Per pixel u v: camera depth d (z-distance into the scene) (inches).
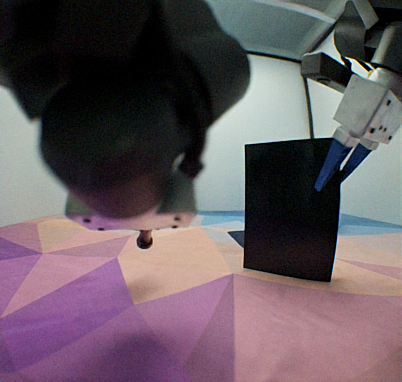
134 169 1.99
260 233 10.20
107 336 4.64
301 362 3.64
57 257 10.39
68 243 13.68
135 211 3.04
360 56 4.98
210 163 36.58
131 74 2.32
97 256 11.72
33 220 21.35
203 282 9.15
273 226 9.77
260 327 5.54
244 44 71.88
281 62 36.73
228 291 8.22
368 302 5.54
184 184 5.01
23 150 19.33
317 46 29.35
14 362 2.06
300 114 37.64
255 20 55.69
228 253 13.48
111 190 2.01
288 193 9.23
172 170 3.18
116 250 13.34
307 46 64.51
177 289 8.37
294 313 6.08
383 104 3.99
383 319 4.23
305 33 58.38
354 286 7.06
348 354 3.38
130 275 9.48
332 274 8.76
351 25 4.35
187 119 2.66
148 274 9.81
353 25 4.26
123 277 9.15
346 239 14.61
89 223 4.56
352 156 7.46
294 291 7.71
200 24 2.63
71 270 8.96
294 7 20.67
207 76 2.50
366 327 4.21
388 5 2.55
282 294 7.59
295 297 7.20
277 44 69.63
